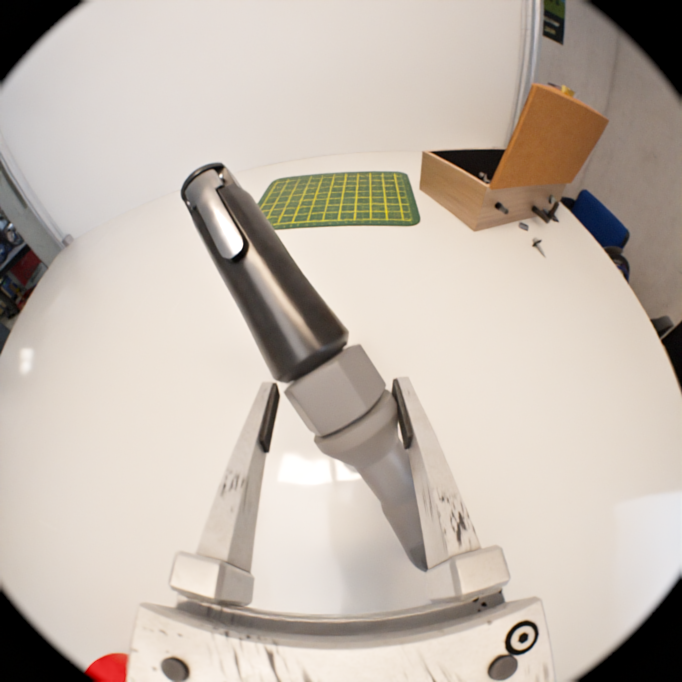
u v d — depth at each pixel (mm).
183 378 262
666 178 353
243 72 365
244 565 55
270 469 204
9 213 610
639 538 87
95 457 211
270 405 102
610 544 103
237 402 241
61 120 283
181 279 358
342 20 273
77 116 303
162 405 245
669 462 114
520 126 180
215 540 51
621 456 148
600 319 240
